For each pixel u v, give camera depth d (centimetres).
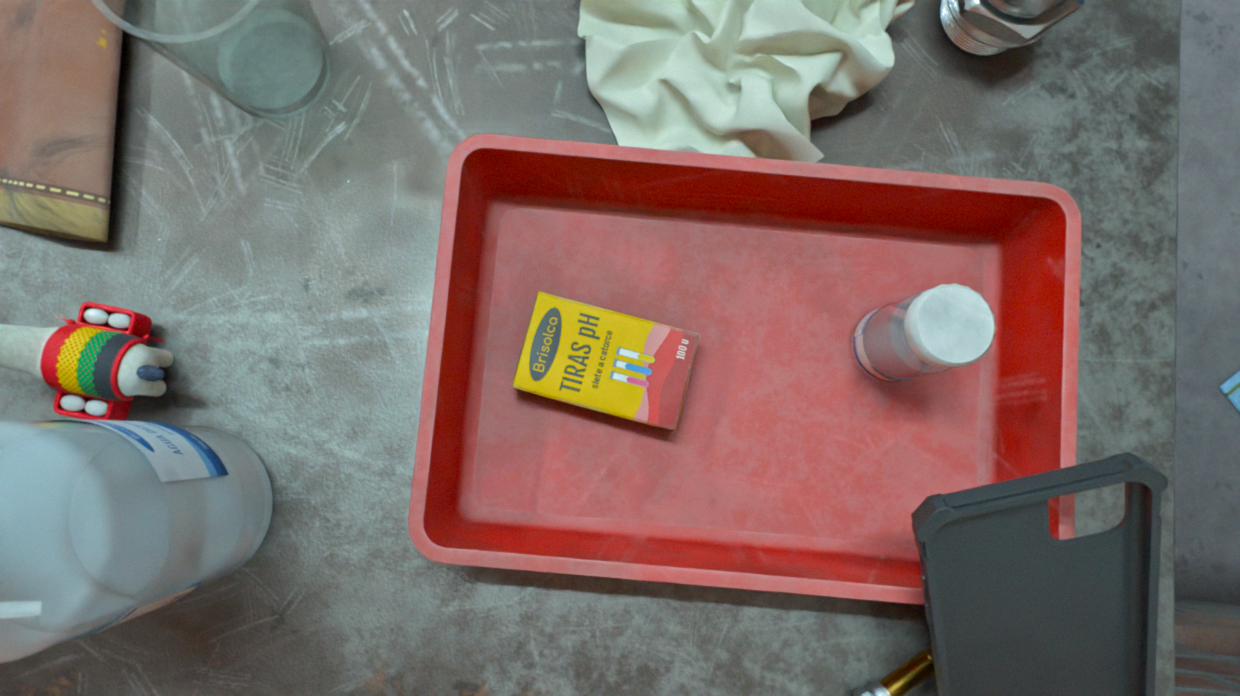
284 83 40.1
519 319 38.8
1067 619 32.7
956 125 40.5
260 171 39.6
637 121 39.4
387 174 39.7
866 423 38.5
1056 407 34.4
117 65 38.8
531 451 38.1
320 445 38.2
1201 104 135.7
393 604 37.5
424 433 33.4
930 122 40.5
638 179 36.6
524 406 38.3
